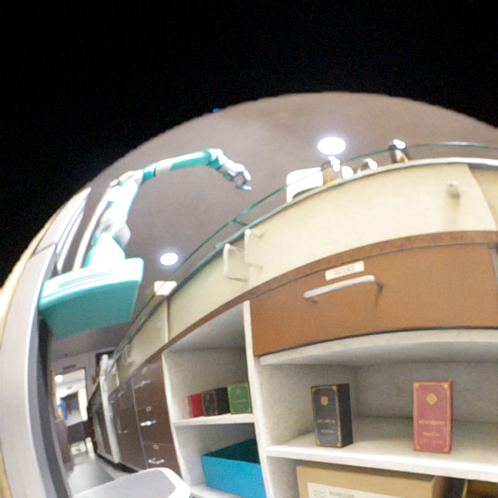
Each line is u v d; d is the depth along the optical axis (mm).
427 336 330
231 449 978
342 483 521
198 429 900
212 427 955
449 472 365
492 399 668
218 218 1567
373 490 487
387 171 211
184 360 792
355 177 236
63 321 285
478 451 422
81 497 485
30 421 222
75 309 278
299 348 451
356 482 502
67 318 287
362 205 270
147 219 1064
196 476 916
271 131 436
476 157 520
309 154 825
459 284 259
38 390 258
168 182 677
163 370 740
